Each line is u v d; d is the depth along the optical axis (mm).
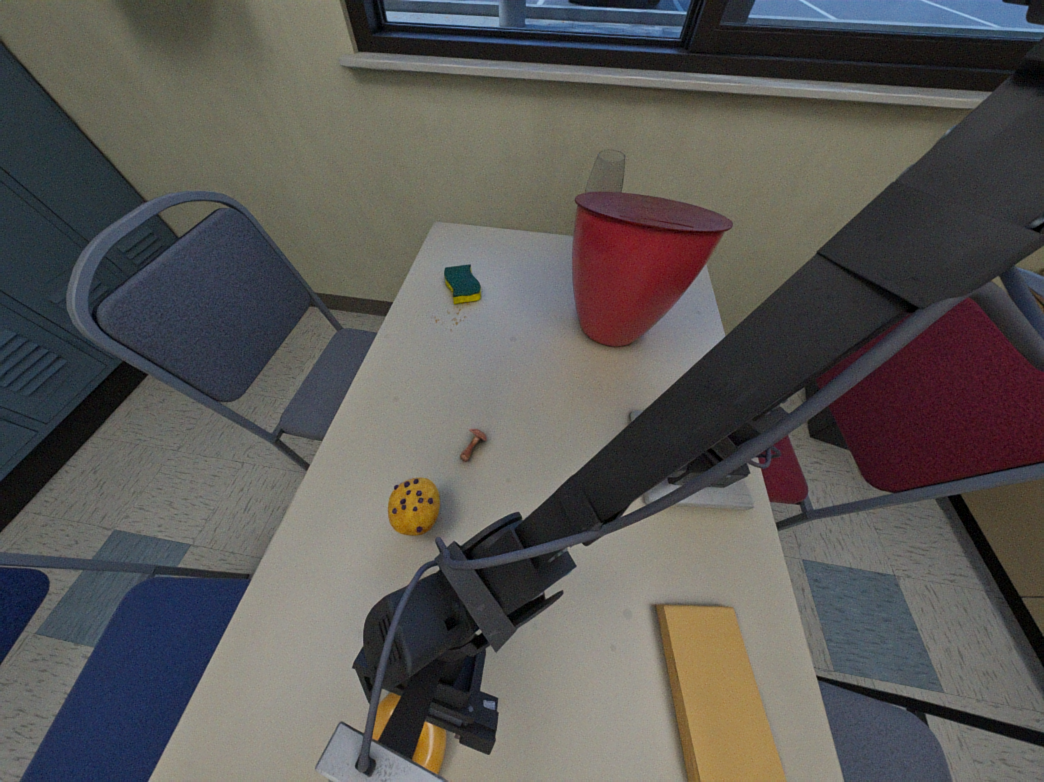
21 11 928
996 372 563
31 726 895
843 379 110
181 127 1122
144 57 972
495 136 994
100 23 922
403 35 872
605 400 622
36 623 1018
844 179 943
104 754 543
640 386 640
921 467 633
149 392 1480
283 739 372
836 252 114
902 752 557
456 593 273
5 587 544
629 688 398
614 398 624
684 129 908
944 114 803
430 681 284
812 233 1077
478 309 751
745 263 1199
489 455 559
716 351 145
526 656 414
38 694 930
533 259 854
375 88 944
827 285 117
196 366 716
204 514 1199
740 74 820
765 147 912
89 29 937
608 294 567
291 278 924
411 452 560
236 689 394
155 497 1230
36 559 582
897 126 834
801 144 894
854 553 1152
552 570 250
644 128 920
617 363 670
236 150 1157
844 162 911
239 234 781
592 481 199
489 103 930
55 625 1016
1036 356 106
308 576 459
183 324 686
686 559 476
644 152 967
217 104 1045
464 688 325
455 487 529
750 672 385
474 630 260
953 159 96
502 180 1096
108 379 1390
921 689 957
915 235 100
